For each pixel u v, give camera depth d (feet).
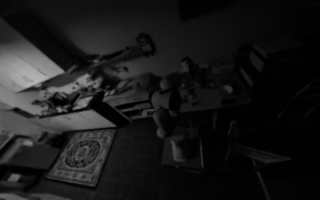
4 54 4.376
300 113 4.757
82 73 6.266
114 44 4.809
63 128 8.928
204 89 4.510
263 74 4.018
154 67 5.654
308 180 3.446
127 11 3.817
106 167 6.365
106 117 6.834
